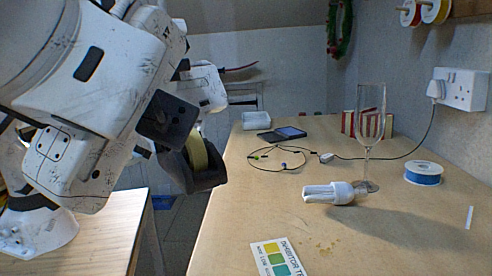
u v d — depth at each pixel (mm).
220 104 446
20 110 144
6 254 566
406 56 833
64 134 201
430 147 737
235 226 469
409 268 339
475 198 475
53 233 589
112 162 244
